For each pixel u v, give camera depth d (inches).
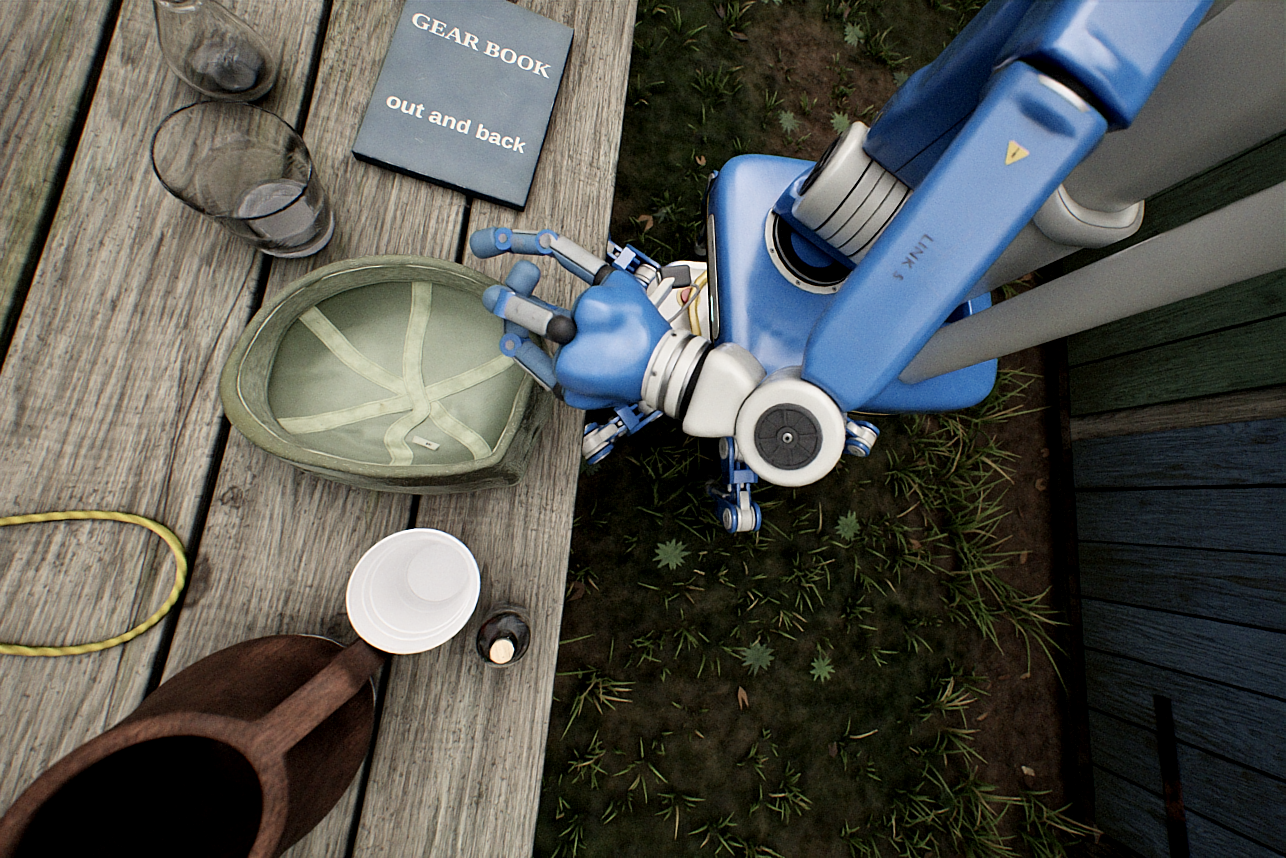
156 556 16.89
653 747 47.24
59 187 17.95
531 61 22.67
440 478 17.19
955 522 59.28
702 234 51.94
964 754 56.22
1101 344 59.49
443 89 21.36
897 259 12.93
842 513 56.55
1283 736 42.38
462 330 20.11
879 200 22.02
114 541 16.68
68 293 17.34
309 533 18.13
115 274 17.75
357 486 18.57
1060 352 65.23
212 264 18.56
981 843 54.23
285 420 17.25
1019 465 64.63
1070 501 61.48
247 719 11.74
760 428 14.25
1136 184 18.79
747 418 14.34
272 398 17.18
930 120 18.60
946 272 12.75
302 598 17.78
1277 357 45.43
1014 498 63.60
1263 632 44.05
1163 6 11.37
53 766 10.64
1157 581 51.33
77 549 16.42
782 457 14.27
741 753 49.42
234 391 15.50
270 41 20.28
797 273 26.97
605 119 23.87
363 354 18.89
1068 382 64.06
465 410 19.63
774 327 26.55
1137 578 52.97
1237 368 47.79
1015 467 64.40
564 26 23.39
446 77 21.48
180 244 18.40
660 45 58.11
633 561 49.35
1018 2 14.52
